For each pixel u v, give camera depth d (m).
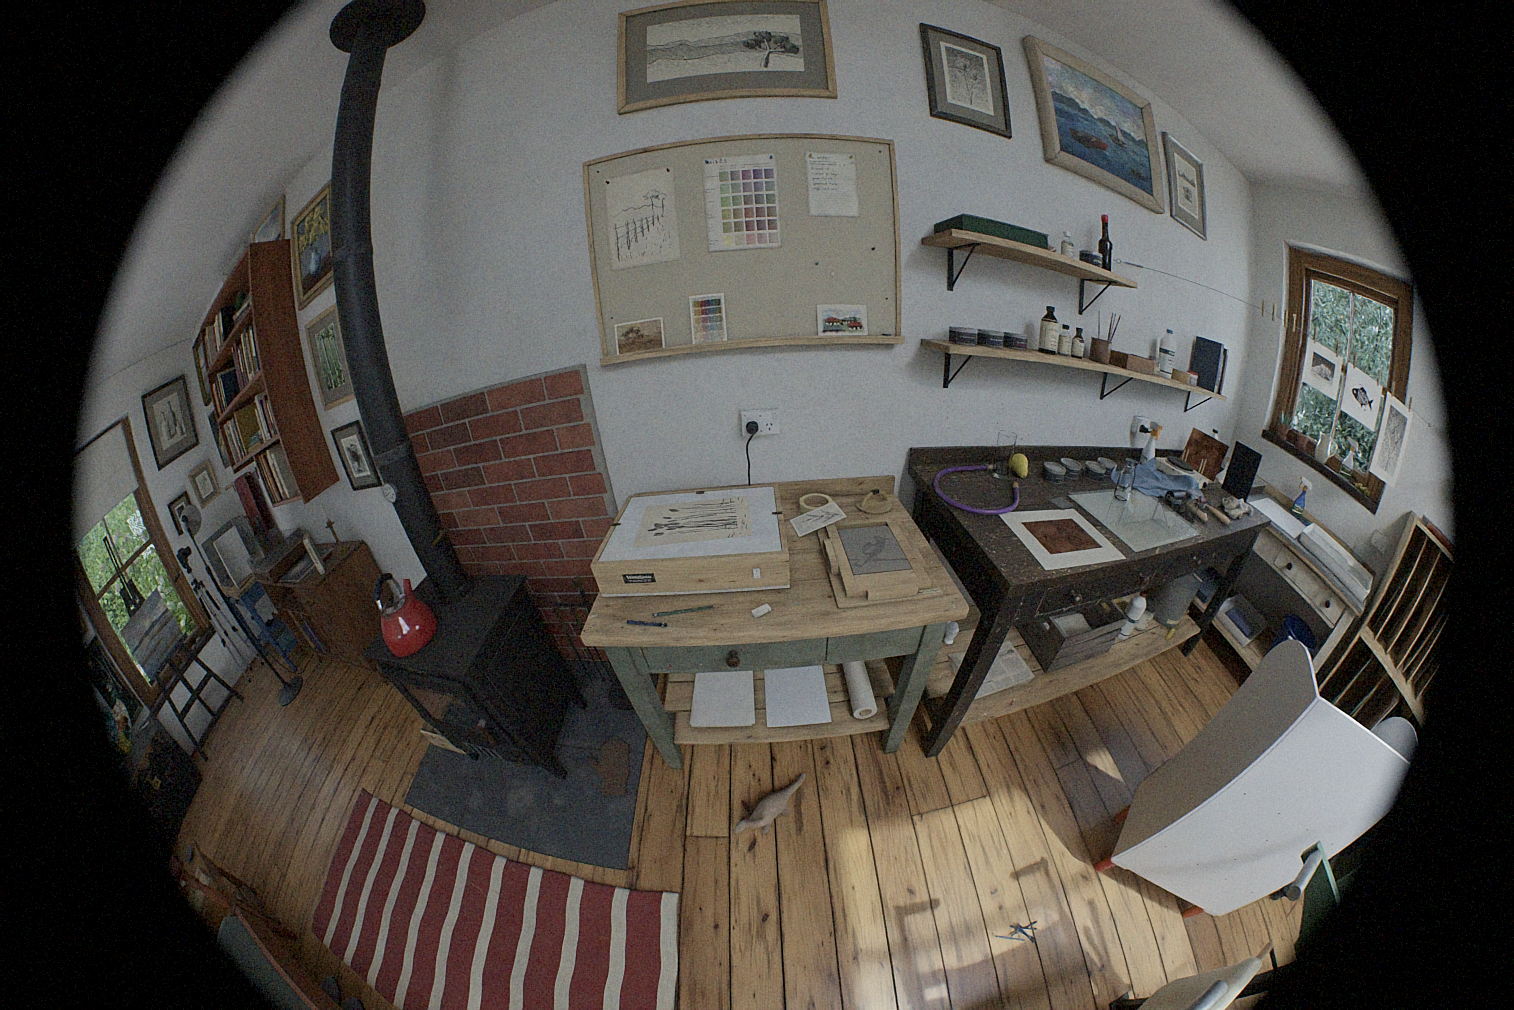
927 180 0.807
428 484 1.174
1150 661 1.230
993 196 0.811
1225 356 0.809
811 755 1.238
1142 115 0.436
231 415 0.713
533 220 0.821
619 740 1.285
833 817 1.020
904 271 0.963
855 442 1.241
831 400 1.169
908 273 0.966
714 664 0.902
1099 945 0.352
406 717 1.230
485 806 0.960
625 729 1.345
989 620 0.819
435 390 1.053
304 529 1.305
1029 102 0.588
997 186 0.790
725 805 1.083
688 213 0.857
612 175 0.773
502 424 1.087
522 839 0.882
